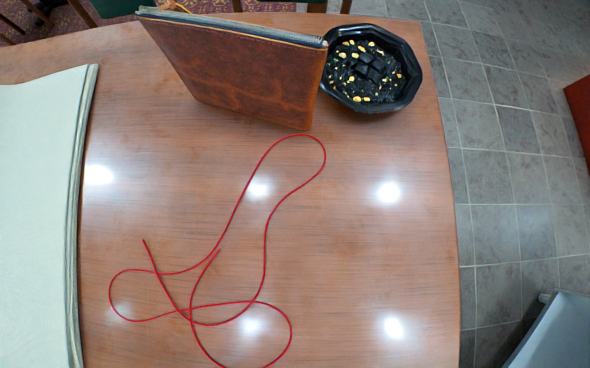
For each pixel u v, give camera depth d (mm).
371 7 1375
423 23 1349
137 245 315
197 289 302
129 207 328
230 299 299
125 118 364
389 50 373
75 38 415
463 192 1088
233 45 210
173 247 315
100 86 381
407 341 284
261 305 298
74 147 341
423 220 322
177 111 365
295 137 353
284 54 203
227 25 192
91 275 304
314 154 346
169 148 350
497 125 1177
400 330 288
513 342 904
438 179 337
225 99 329
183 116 363
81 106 361
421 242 315
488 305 956
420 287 301
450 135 1160
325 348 284
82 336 282
